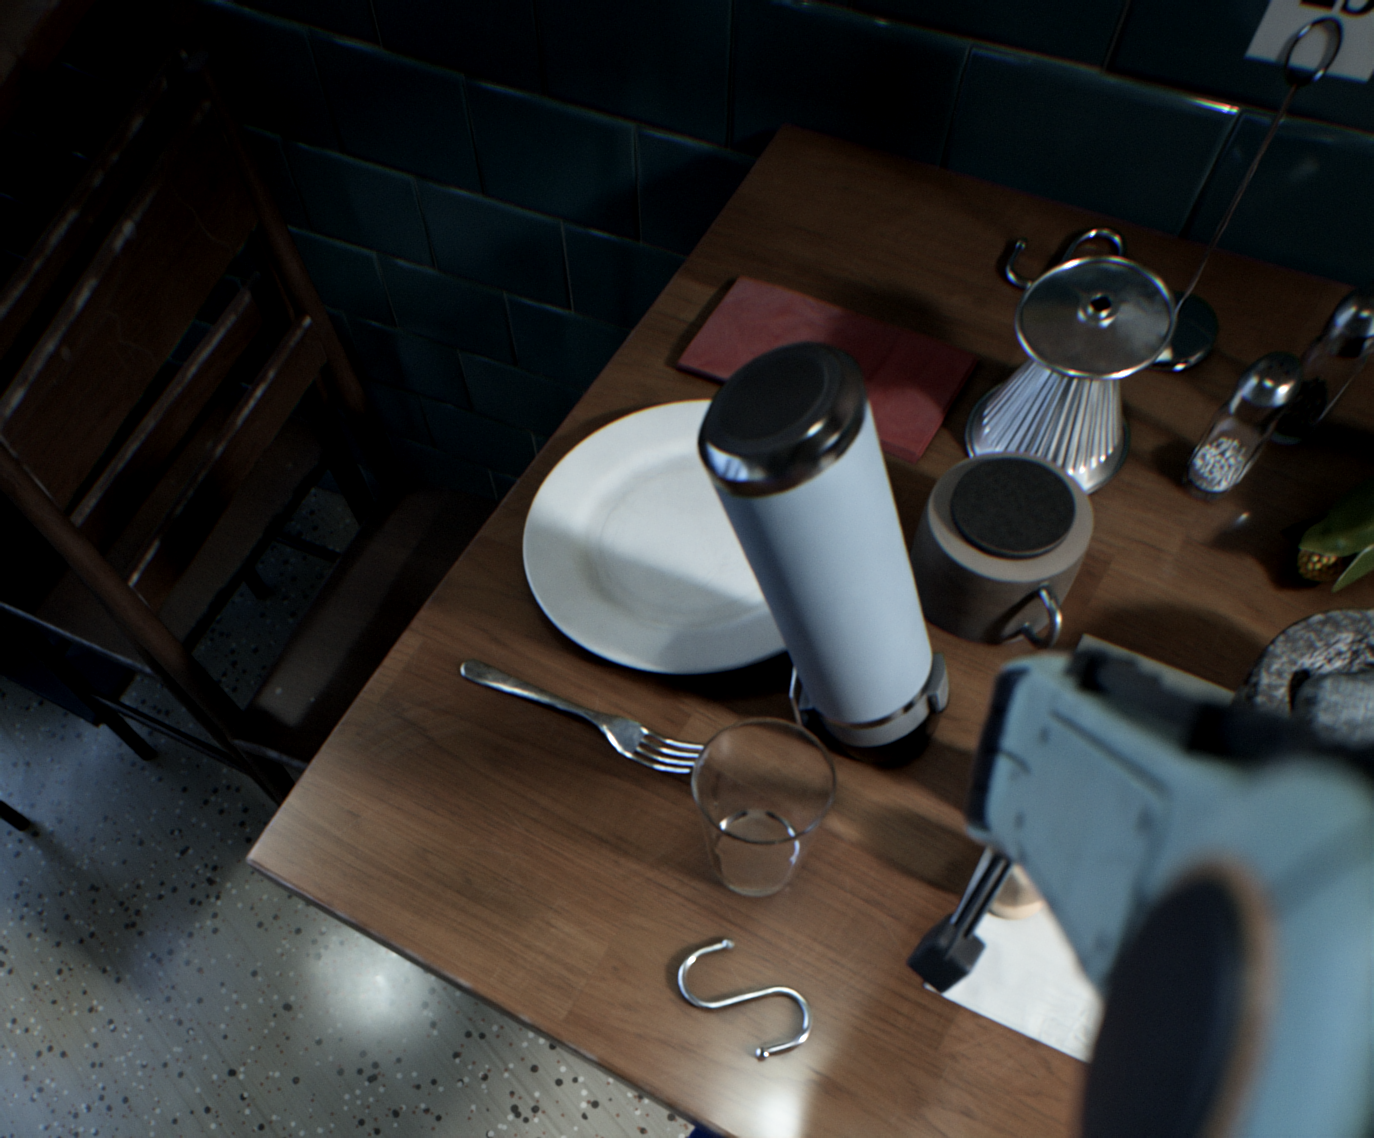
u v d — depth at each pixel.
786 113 0.709
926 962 0.417
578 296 0.970
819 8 0.645
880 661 0.505
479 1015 1.407
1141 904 0.142
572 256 0.927
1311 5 0.474
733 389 0.403
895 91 0.661
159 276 0.700
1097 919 0.160
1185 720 0.145
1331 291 0.618
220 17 0.895
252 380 1.415
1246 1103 0.076
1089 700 0.195
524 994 0.611
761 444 0.388
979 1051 0.566
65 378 0.673
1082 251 0.651
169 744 1.570
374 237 1.036
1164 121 0.600
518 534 0.672
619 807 0.623
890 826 0.596
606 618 0.629
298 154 0.985
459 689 0.655
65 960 1.527
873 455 0.402
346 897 0.640
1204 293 0.631
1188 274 0.636
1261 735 0.122
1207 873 0.088
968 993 0.571
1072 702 0.202
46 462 0.692
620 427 0.654
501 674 0.648
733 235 0.697
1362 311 0.526
